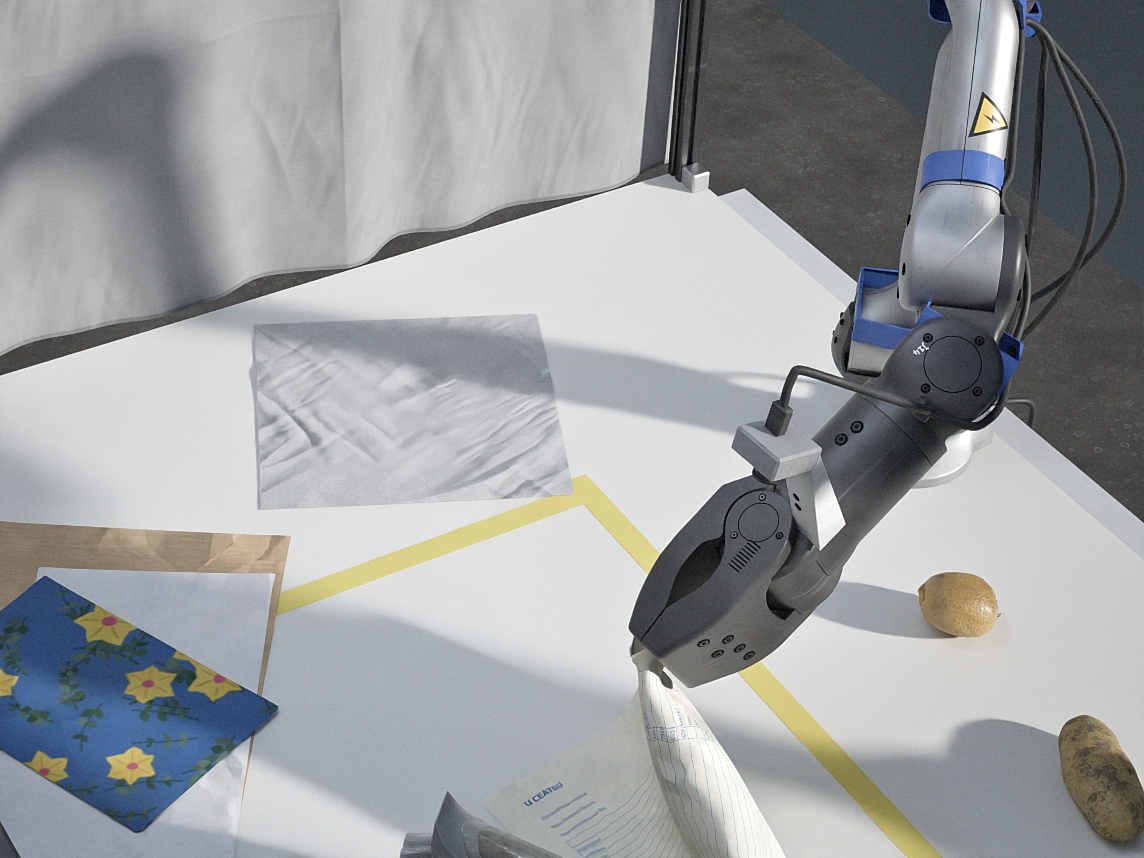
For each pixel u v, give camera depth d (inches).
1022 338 67.28
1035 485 71.09
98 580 65.94
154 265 74.70
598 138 81.42
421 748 61.55
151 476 69.71
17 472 69.60
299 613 65.37
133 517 68.24
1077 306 129.04
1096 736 60.99
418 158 78.58
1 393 72.51
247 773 60.56
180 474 69.84
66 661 63.31
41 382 73.02
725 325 76.88
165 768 60.44
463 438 71.64
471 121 78.35
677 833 58.20
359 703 62.74
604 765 61.24
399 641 64.66
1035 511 70.13
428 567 67.08
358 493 69.43
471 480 70.11
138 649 63.74
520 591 66.45
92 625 64.41
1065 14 129.47
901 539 68.88
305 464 70.37
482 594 66.29
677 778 56.23
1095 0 127.02
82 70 69.77
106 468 69.91
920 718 63.17
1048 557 68.53
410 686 63.32
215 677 63.02
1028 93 134.22
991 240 56.23
